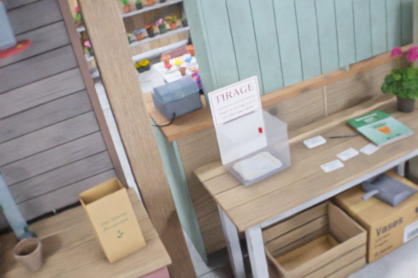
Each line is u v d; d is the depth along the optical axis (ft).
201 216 7.855
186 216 8.459
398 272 7.309
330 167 6.265
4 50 4.609
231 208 5.933
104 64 5.681
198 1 6.194
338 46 7.441
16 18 5.042
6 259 5.610
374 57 8.060
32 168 5.917
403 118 7.003
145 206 6.863
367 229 7.276
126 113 6.086
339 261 7.174
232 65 6.830
